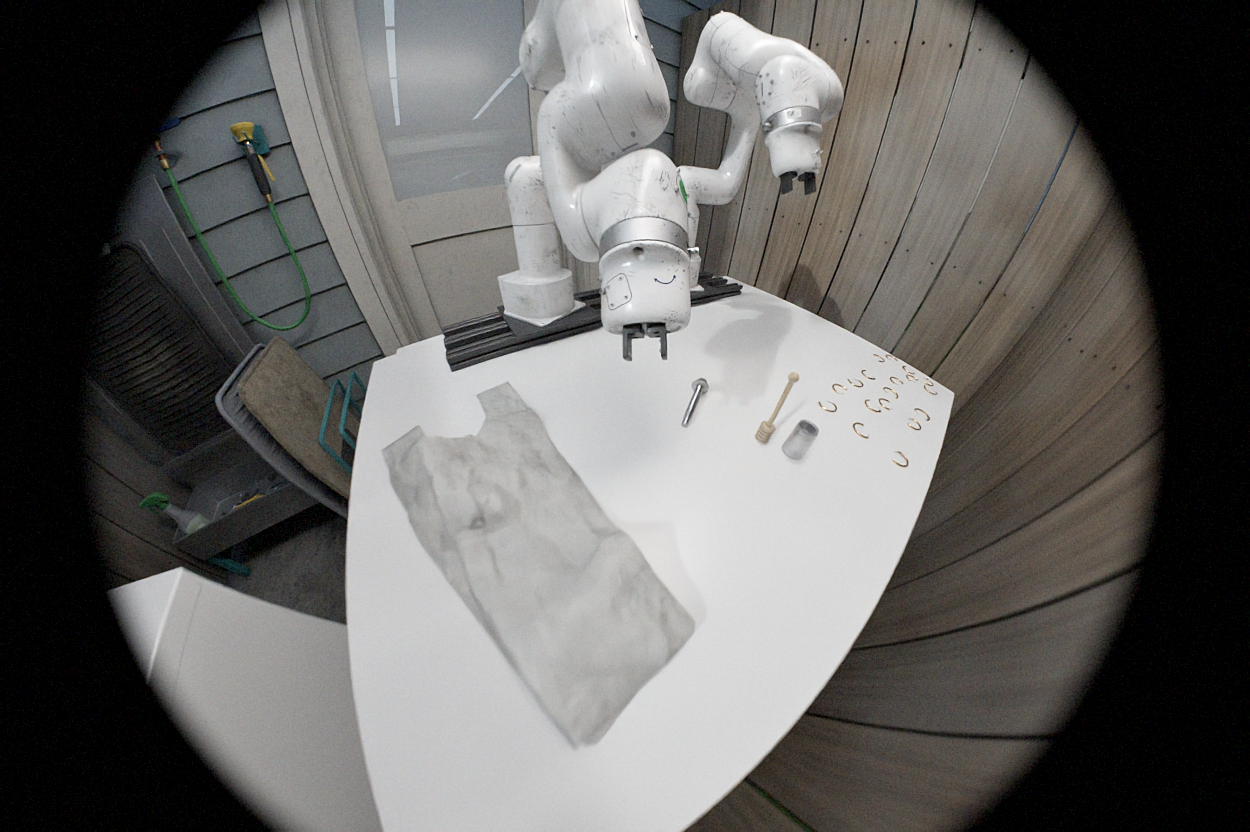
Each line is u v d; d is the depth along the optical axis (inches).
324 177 19.67
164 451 17.59
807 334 23.31
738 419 14.73
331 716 7.04
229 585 23.35
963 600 8.79
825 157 26.08
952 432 23.32
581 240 8.81
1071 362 8.75
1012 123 9.73
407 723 5.02
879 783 4.95
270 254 20.20
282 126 14.11
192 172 10.23
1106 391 5.48
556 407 15.17
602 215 7.82
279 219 19.14
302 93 13.24
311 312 26.91
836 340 22.90
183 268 13.31
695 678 6.56
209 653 3.86
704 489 11.53
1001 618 6.22
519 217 15.56
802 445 11.94
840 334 24.02
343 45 14.17
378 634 6.68
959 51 9.49
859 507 10.57
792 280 38.17
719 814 8.52
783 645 7.04
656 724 5.69
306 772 4.39
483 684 6.20
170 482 19.15
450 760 4.56
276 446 20.68
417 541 9.28
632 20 4.97
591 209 7.94
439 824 3.29
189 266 13.77
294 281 23.65
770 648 7.02
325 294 27.13
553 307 19.52
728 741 5.24
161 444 16.54
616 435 13.74
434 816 3.41
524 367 18.00
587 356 19.06
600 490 11.45
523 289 18.31
